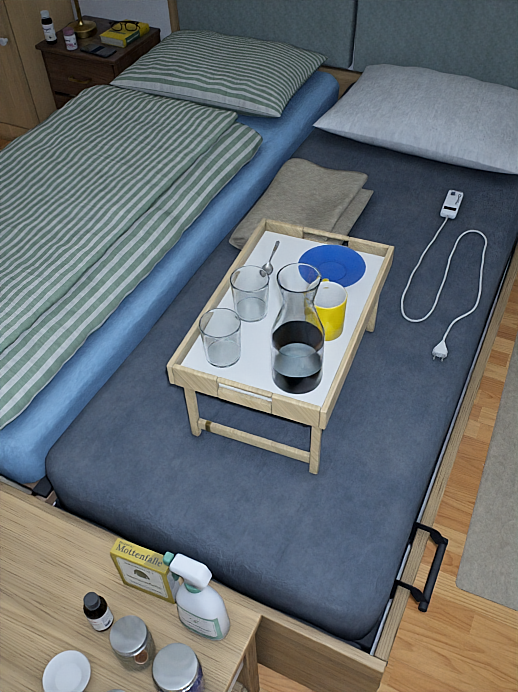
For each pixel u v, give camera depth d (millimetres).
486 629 1652
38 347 1524
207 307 1356
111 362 1671
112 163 1950
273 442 1359
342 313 1275
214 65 2398
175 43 2517
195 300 1739
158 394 1528
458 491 1918
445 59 2422
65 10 3027
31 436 1471
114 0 2956
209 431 1409
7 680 1169
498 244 1863
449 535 1826
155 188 1873
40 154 1991
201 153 2012
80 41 2855
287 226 1537
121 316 1706
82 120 2142
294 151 2385
